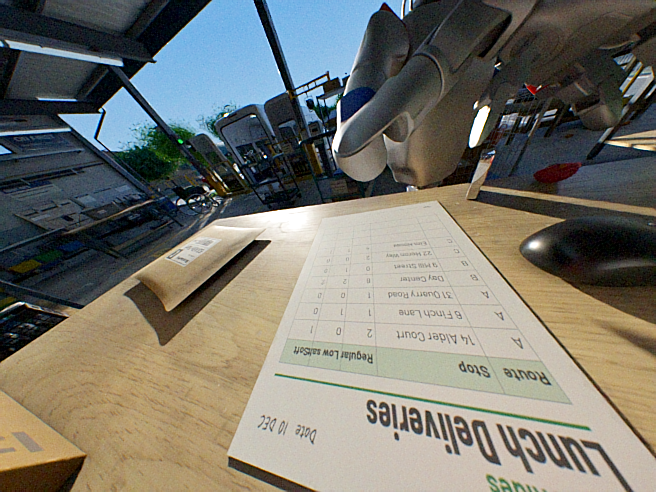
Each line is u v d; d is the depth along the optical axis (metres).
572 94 0.169
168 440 0.103
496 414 0.076
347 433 0.084
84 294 2.277
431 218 0.208
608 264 0.094
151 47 3.765
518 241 0.148
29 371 0.187
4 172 3.978
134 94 3.545
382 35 0.193
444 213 0.209
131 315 0.220
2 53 3.116
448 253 0.157
